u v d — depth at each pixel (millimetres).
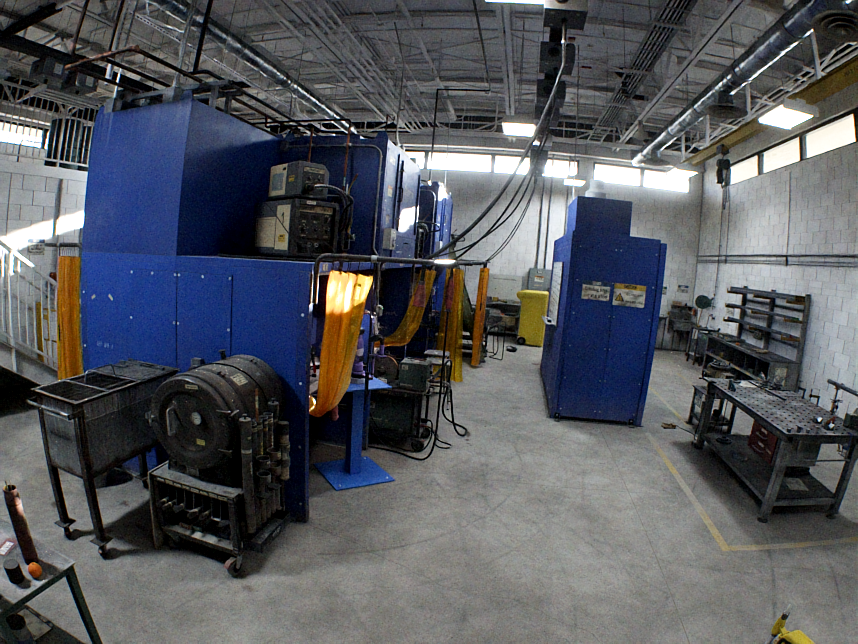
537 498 3831
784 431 3128
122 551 2441
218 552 2675
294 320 3008
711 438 4800
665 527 3305
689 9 3918
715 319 10142
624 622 2242
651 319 5630
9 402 4330
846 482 3047
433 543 3092
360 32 6105
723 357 8268
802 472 3683
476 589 2597
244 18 6891
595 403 5881
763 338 7718
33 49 3225
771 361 6279
